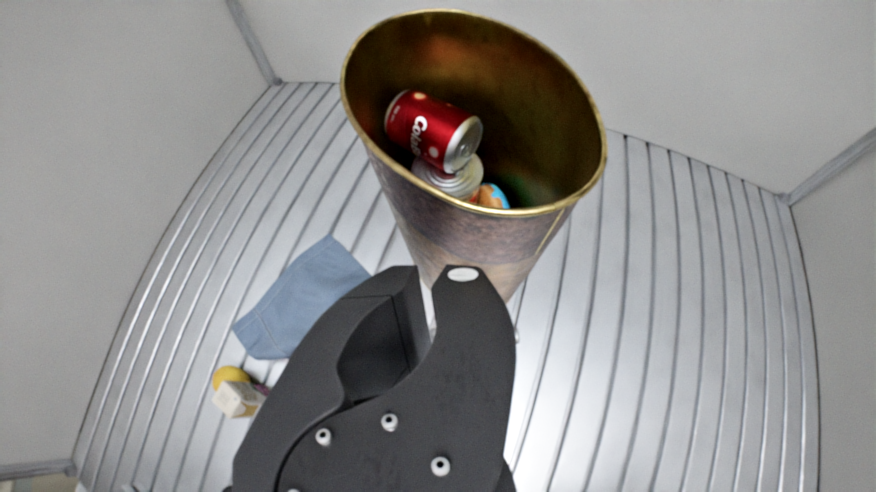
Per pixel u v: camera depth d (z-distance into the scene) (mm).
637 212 486
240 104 654
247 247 508
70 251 339
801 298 382
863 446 205
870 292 257
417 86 336
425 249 272
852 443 222
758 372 345
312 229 513
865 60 203
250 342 419
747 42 291
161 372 414
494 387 72
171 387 402
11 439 236
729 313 394
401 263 475
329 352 87
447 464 55
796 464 268
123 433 362
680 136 504
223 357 425
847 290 300
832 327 316
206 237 526
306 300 431
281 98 692
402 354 128
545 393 381
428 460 58
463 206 153
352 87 233
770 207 471
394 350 122
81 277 366
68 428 335
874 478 176
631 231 472
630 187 509
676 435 331
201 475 341
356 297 113
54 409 312
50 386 308
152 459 346
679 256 450
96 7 260
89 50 279
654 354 386
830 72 246
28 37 195
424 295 451
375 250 487
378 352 112
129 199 441
